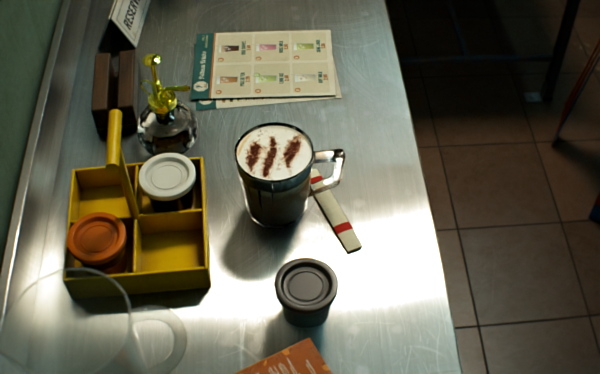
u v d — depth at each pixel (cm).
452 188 215.6
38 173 94.8
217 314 89.2
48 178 99.1
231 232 96.6
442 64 248.3
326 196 99.1
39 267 92.9
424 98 238.4
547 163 220.9
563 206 210.7
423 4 268.6
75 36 116.0
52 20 109.4
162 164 96.0
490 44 254.7
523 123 231.2
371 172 102.3
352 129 107.3
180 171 95.2
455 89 240.8
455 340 86.4
